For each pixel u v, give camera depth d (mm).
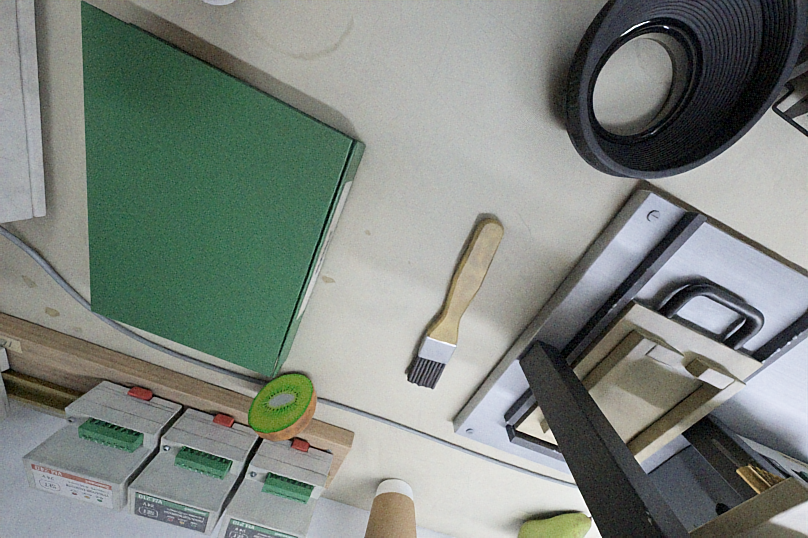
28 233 212
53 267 223
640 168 151
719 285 188
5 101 154
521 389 236
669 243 171
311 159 156
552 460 273
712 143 137
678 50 142
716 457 214
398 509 288
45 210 196
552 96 159
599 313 198
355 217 195
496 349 237
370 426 286
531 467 301
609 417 230
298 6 148
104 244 184
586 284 193
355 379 259
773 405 230
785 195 175
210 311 203
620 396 220
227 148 155
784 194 175
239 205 169
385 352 244
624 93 157
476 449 293
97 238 182
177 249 183
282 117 147
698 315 198
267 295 195
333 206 166
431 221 193
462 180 181
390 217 193
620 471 124
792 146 164
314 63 158
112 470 216
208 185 164
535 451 245
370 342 240
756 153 167
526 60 153
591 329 199
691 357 201
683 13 131
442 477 316
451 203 187
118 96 147
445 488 325
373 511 294
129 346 255
